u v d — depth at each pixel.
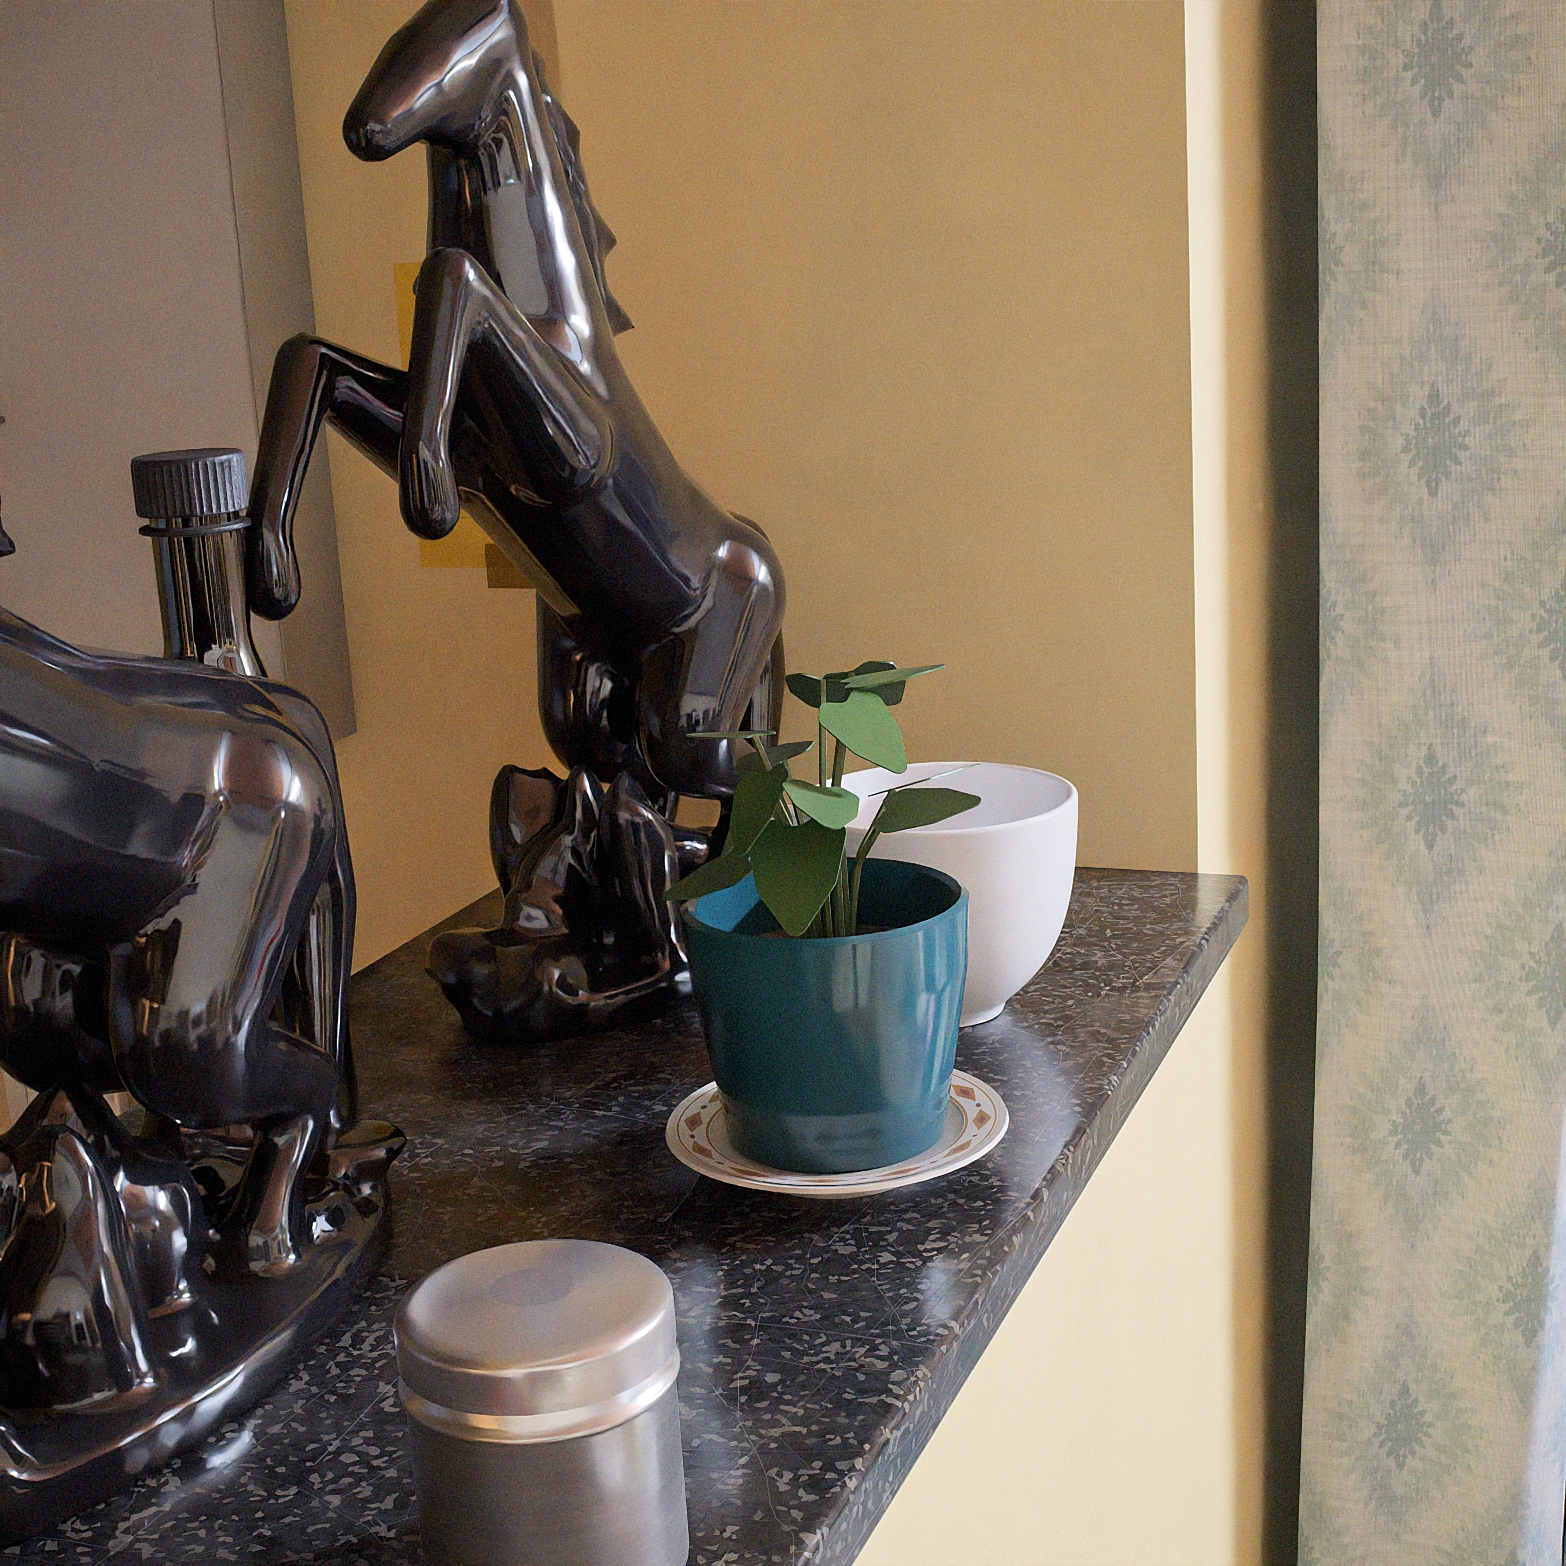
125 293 1.078
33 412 1.115
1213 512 0.881
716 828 0.829
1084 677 0.877
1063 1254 0.707
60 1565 0.455
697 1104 0.643
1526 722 0.945
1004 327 0.855
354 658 1.153
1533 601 0.931
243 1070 0.516
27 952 0.526
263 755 0.520
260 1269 0.544
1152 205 0.823
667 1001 0.757
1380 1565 1.068
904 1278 0.559
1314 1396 1.053
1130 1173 0.790
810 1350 0.526
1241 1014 0.980
